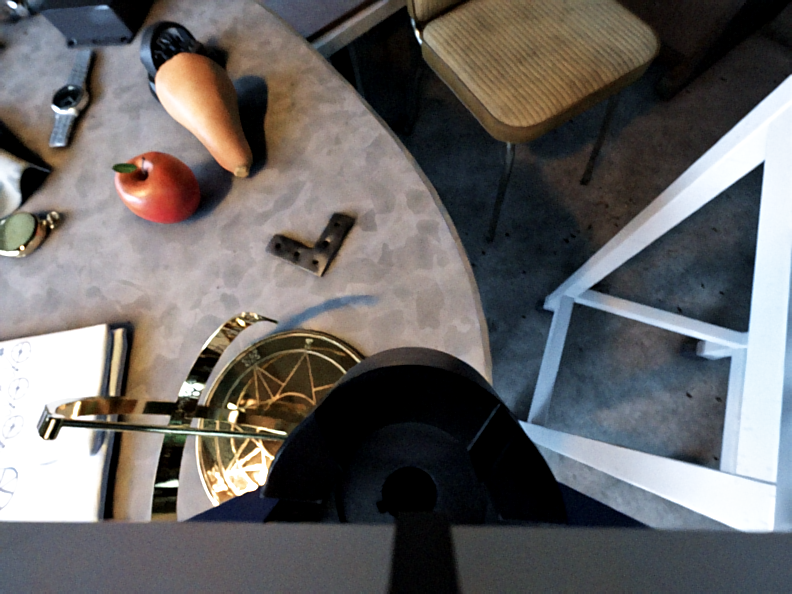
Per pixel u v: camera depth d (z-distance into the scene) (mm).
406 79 1130
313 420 58
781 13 1180
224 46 400
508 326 1026
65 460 268
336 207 320
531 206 1135
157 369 290
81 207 350
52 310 317
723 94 1192
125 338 295
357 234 310
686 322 786
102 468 261
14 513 258
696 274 1018
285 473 58
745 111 1164
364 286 294
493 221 1021
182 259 320
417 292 288
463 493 69
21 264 336
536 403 765
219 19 415
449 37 775
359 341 280
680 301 999
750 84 1193
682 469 285
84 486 256
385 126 342
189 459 266
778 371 232
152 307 308
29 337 294
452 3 812
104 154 368
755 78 1199
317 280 300
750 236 1036
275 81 376
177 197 295
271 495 58
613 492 875
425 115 1289
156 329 301
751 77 1201
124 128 377
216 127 313
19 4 434
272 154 346
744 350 757
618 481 881
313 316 291
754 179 1089
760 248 280
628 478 352
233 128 321
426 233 303
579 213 1112
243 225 324
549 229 1105
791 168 275
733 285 998
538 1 780
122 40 419
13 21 454
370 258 301
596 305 829
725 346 807
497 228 1124
